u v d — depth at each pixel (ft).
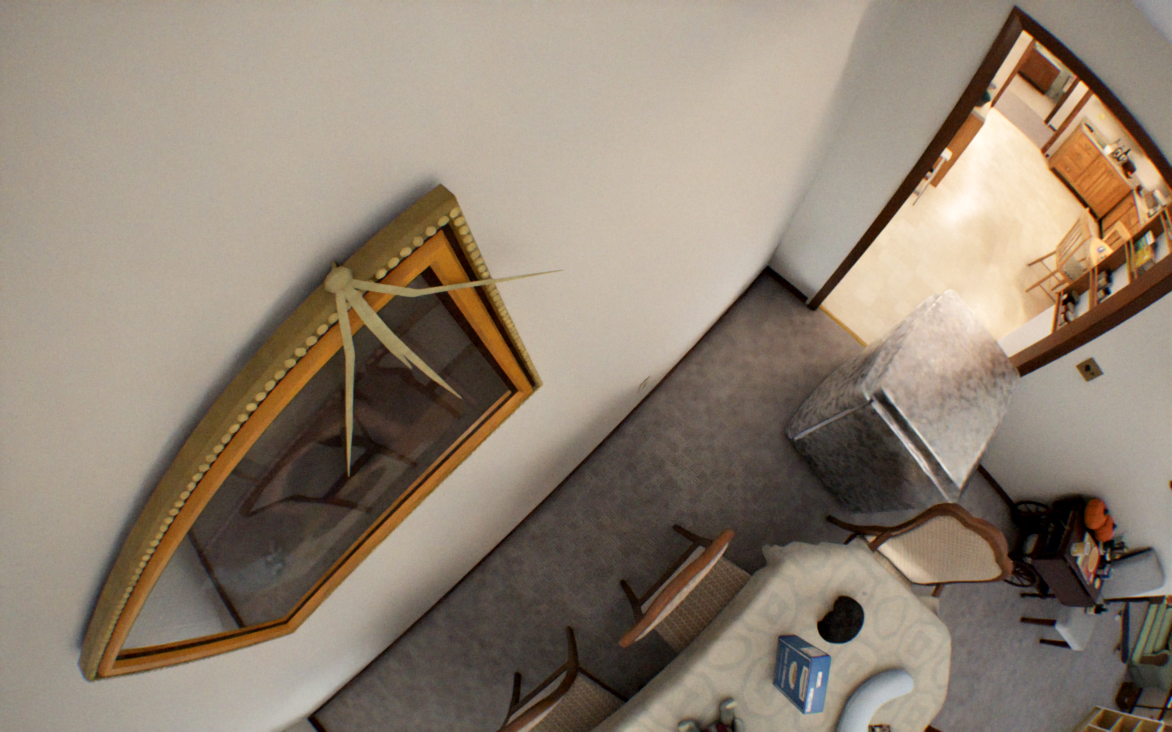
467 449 2.514
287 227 0.841
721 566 5.232
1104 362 3.270
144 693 0.950
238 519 1.169
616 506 7.029
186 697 1.393
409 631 6.153
